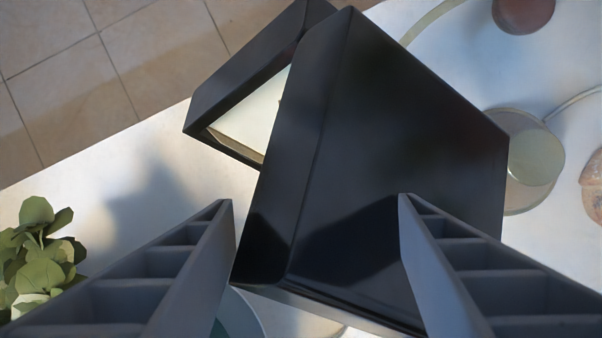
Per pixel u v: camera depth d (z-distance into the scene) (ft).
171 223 1.476
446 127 0.527
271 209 0.427
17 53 4.609
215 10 4.448
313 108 0.443
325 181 0.409
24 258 1.067
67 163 1.507
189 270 0.309
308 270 0.385
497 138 0.588
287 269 0.374
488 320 0.241
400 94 0.488
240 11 4.428
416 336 0.465
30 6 4.605
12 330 0.250
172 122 1.480
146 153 1.486
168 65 4.480
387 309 0.433
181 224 0.395
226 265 0.425
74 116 4.551
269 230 0.415
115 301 0.298
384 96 0.472
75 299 0.288
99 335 0.244
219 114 0.673
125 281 0.299
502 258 0.324
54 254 1.068
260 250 0.413
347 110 0.438
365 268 0.423
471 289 0.289
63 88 4.564
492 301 0.291
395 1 1.427
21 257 1.089
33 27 4.599
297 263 0.380
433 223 0.389
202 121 0.692
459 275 0.289
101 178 1.497
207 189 1.468
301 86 0.480
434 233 0.392
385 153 0.460
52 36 4.582
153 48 4.494
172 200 1.476
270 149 0.476
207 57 4.449
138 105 4.499
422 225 0.370
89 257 1.497
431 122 0.512
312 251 0.391
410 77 0.502
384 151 0.459
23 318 0.258
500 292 0.289
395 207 0.458
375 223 0.438
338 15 0.481
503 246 0.325
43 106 4.579
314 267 0.389
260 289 0.411
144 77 4.498
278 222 0.409
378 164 0.452
